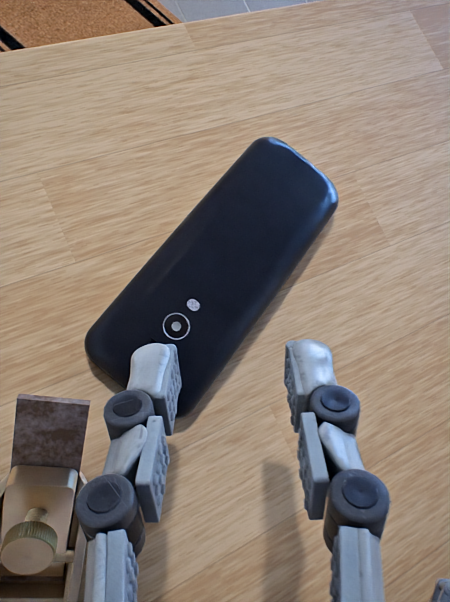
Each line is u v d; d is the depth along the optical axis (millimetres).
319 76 254
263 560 182
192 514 180
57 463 146
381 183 246
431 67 279
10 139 199
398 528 200
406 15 285
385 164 250
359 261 230
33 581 161
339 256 228
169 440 185
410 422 215
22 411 137
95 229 199
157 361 138
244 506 186
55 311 186
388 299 229
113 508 103
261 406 198
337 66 259
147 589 169
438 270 241
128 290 183
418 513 204
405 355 223
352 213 236
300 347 141
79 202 200
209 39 241
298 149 238
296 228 205
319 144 242
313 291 219
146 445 117
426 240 244
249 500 187
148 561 172
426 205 250
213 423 191
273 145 216
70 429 142
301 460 122
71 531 159
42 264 189
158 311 180
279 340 208
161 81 227
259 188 205
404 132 260
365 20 274
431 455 213
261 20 253
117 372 174
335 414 121
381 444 208
